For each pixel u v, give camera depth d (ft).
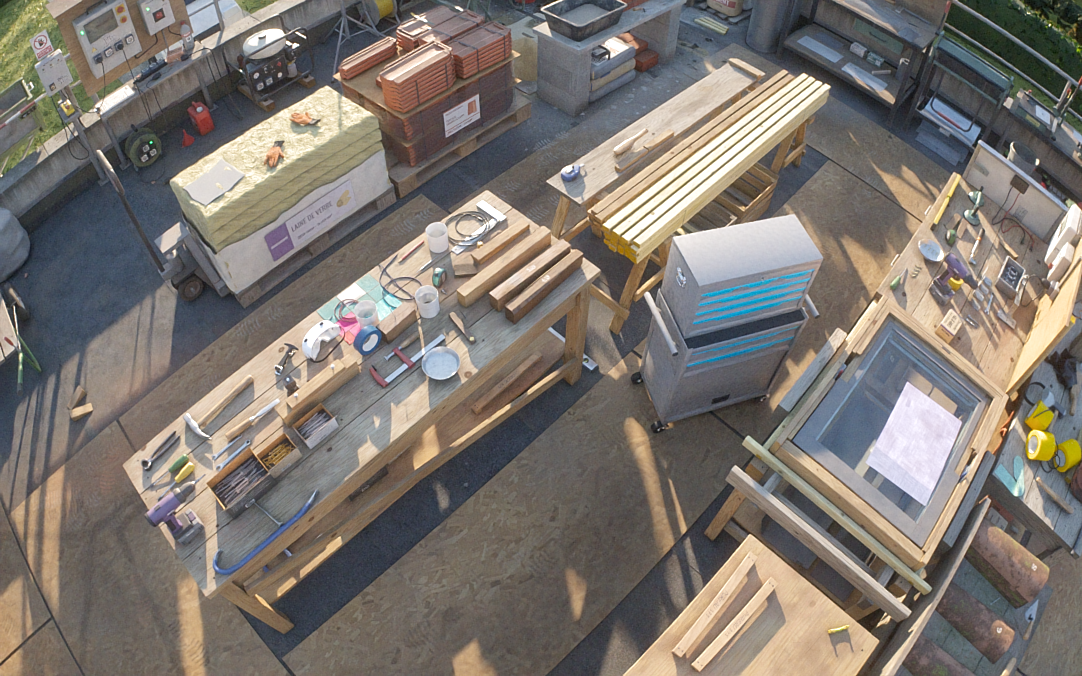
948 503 7.377
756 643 6.856
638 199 10.979
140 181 15.397
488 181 14.803
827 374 8.454
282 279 13.363
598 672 9.283
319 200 12.780
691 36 18.369
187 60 14.473
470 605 9.865
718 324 9.522
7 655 8.824
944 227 10.395
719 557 10.207
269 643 9.479
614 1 14.767
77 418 11.587
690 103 13.051
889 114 16.621
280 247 12.757
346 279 13.318
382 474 10.212
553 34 14.684
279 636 9.551
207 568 7.385
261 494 7.883
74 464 11.054
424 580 10.084
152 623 9.496
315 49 18.283
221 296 13.046
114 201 15.038
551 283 9.379
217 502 7.864
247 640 9.458
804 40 17.325
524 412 11.695
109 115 13.523
